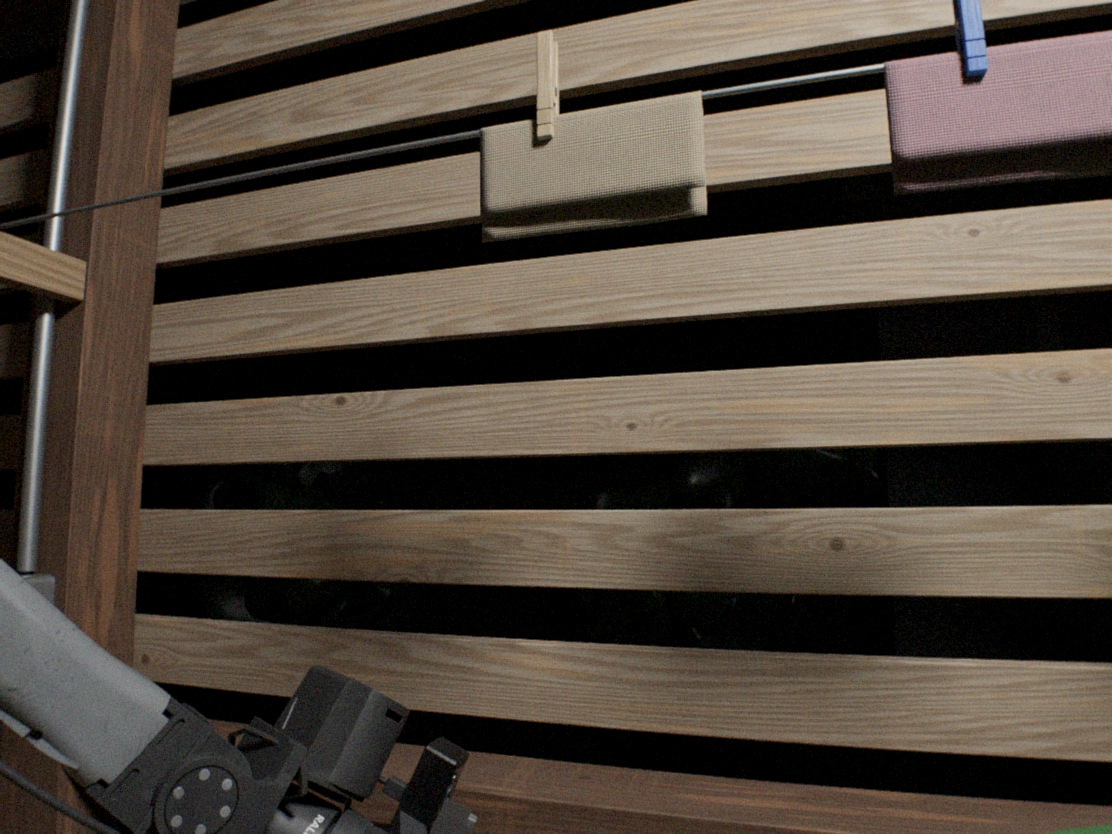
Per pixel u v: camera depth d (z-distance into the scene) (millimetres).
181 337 811
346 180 764
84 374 738
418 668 676
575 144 433
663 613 2696
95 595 739
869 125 605
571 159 432
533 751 3629
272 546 741
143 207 818
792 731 571
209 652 751
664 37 671
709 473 2964
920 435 567
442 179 728
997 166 366
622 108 426
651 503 3123
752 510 601
